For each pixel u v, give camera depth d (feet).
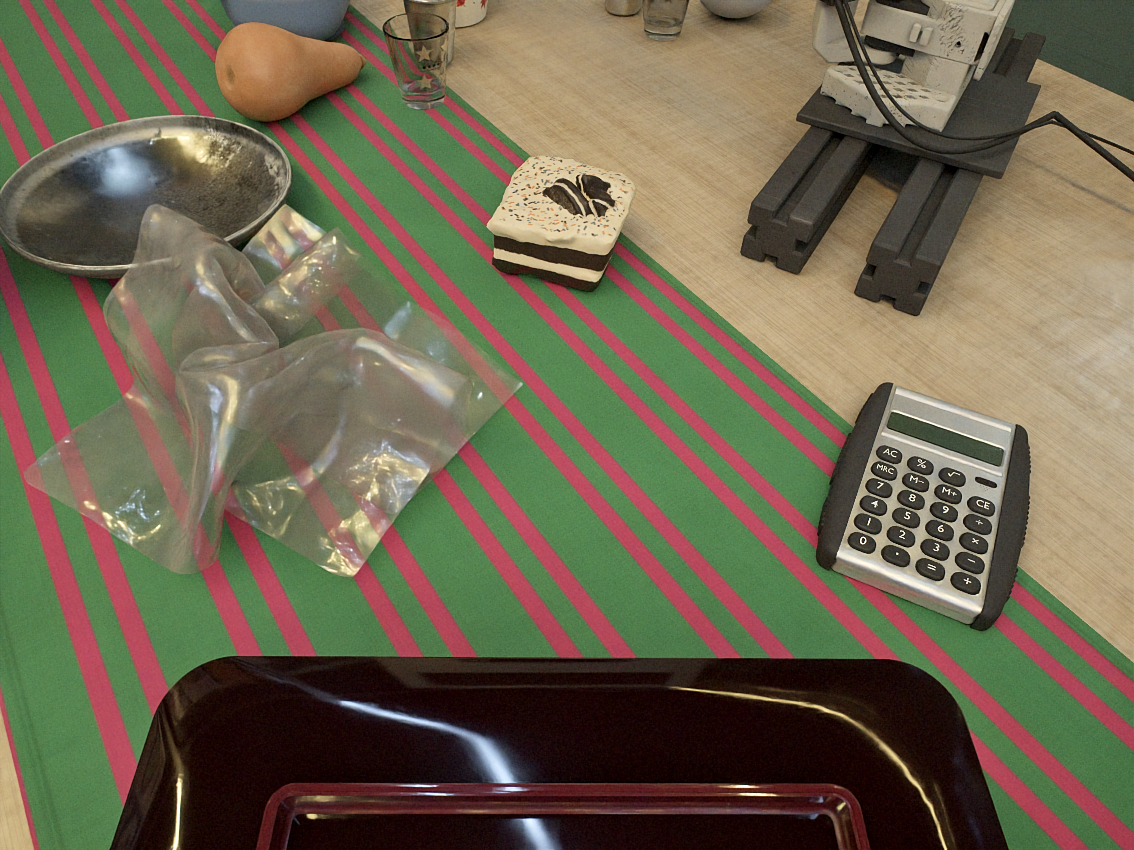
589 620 1.168
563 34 2.431
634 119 2.110
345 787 0.739
